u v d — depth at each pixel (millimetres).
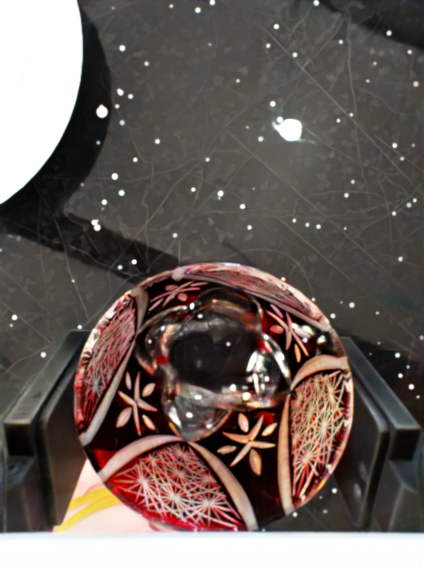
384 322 136
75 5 112
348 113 132
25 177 115
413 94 132
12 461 69
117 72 130
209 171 133
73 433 86
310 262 135
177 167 132
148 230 134
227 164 132
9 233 133
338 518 141
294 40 130
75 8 112
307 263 135
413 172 133
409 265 135
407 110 132
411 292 136
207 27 130
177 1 129
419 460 69
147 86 131
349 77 131
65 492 82
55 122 114
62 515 80
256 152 132
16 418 68
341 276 135
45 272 134
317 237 134
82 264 134
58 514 78
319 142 132
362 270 135
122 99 131
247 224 134
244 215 134
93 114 131
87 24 129
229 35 130
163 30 129
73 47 112
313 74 131
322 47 130
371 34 130
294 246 134
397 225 134
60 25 114
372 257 135
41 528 77
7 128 122
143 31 129
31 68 121
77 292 135
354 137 132
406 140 133
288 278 135
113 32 129
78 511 113
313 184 133
